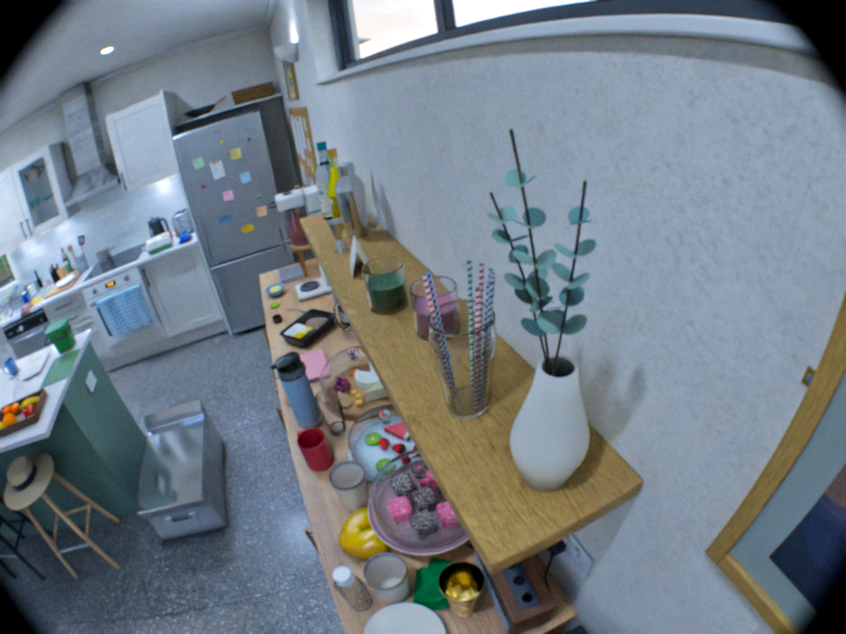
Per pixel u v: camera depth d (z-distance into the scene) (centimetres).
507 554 41.6
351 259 106.4
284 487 217.1
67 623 129.7
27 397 148.3
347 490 95.8
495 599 73.5
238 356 328.7
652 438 43.7
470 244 75.7
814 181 18.1
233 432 256.3
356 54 156.7
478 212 68.8
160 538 187.2
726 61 20.6
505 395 62.8
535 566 73.9
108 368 332.9
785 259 22.8
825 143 16.0
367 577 77.3
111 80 255.0
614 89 32.9
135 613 145.5
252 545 185.9
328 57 153.3
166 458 200.0
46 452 160.1
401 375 69.5
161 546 182.7
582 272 48.5
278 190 372.8
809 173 18.3
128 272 294.9
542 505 46.2
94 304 287.4
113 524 192.6
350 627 76.2
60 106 241.9
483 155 60.7
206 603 156.2
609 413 51.0
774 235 23.1
